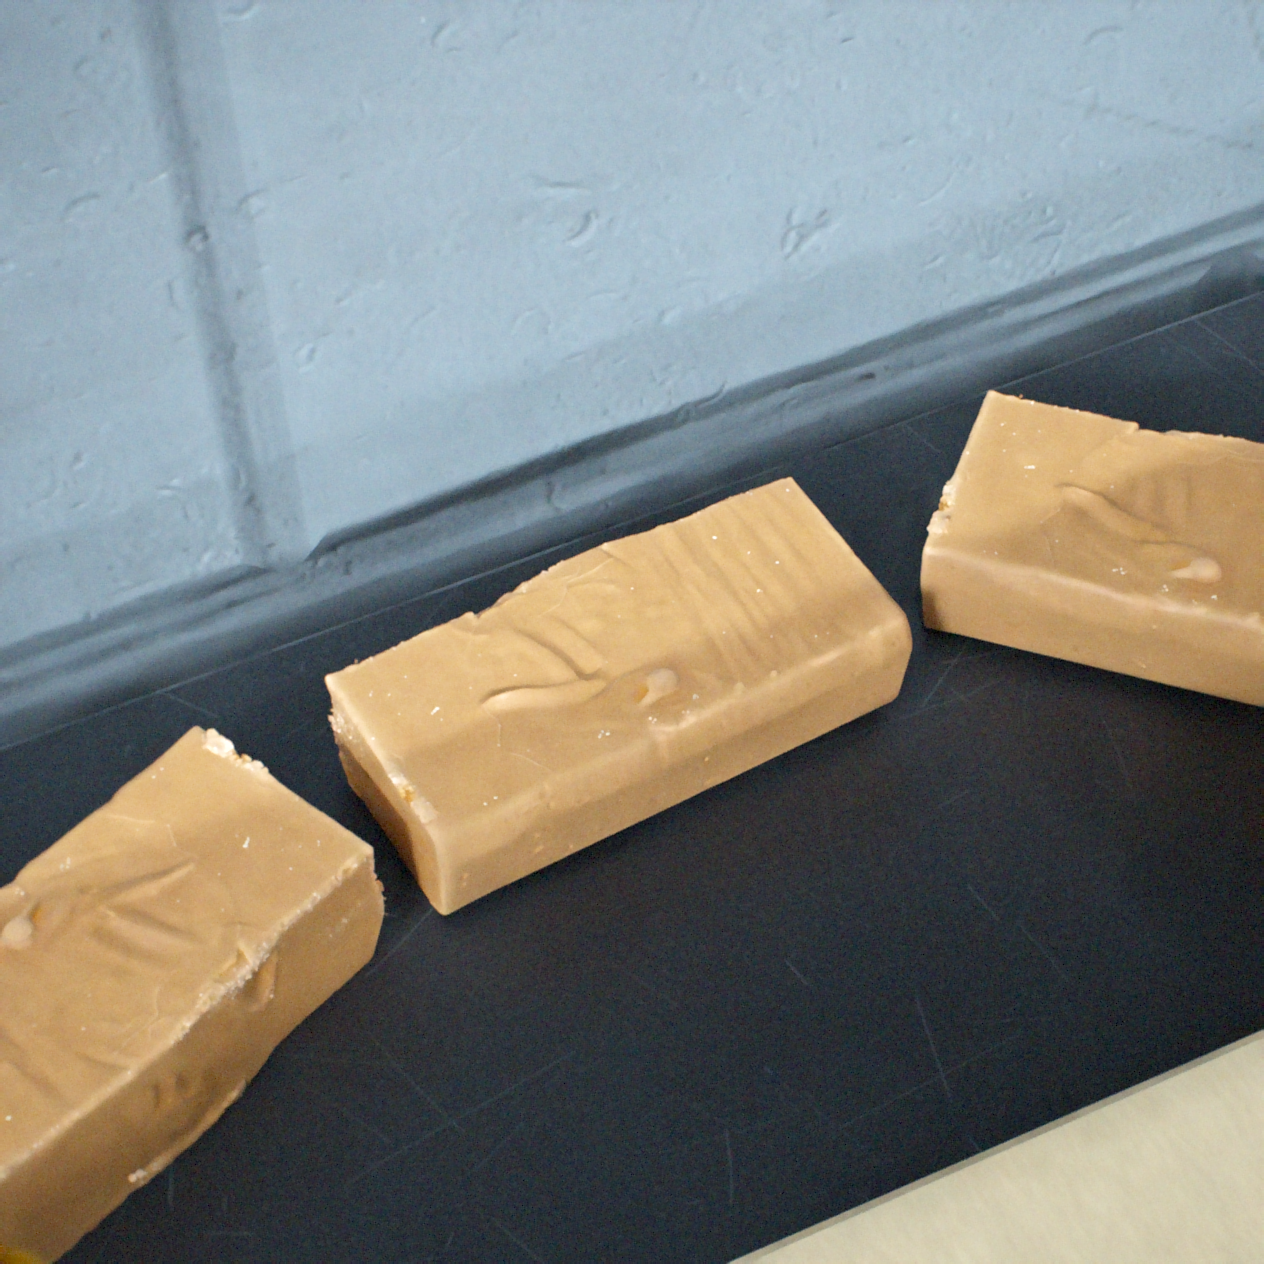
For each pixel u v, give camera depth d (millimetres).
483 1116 512
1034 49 600
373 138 543
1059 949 532
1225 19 617
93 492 570
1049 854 545
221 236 543
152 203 532
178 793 522
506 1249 497
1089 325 662
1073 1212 362
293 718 564
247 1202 503
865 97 589
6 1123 483
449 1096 515
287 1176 505
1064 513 560
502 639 542
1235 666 551
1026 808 551
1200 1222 361
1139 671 562
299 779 555
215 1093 509
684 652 541
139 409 561
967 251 630
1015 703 565
